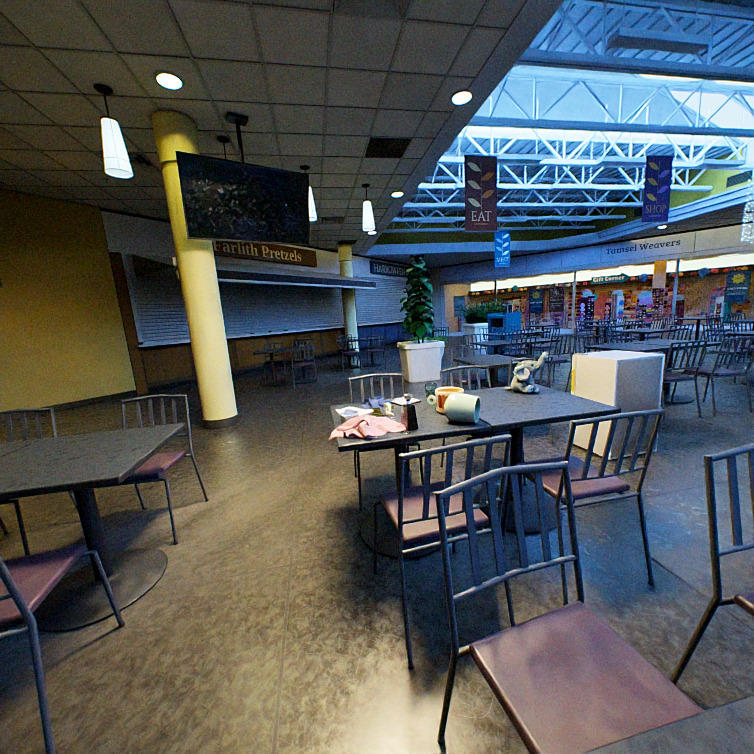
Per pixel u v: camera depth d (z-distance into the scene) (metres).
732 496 1.012
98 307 6.511
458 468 2.868
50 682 1.308
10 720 1.186
